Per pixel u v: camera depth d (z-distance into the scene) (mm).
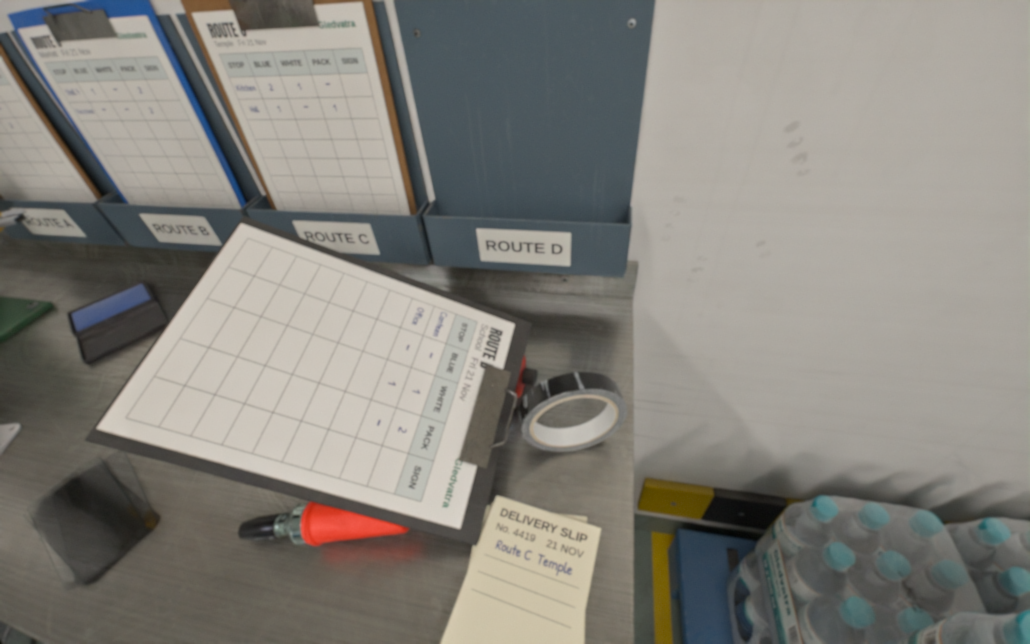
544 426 476
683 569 980
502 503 401
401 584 369
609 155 496
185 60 515
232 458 344
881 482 830
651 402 797
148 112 562
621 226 504
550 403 389
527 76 455
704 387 741
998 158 426
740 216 520
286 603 364
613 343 561
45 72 554
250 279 404
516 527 384
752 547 1003
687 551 1007
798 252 537
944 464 758
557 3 406
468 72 463
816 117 433
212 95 545
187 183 624
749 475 902
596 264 548
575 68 441
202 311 380
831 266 541
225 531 413
